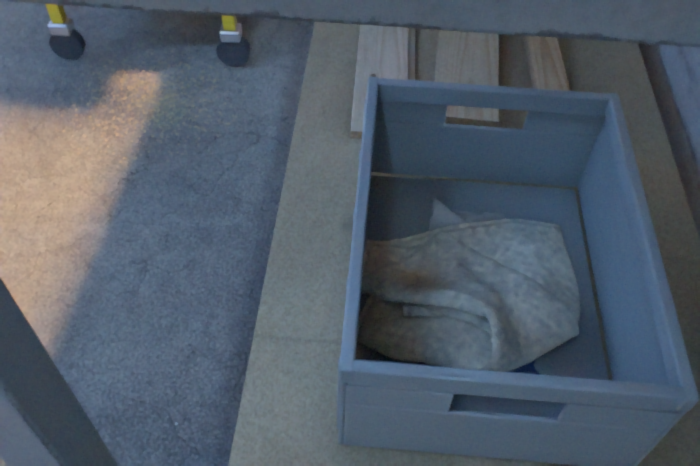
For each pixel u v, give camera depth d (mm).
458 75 1079
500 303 736
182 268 1140
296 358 779
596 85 1105
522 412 732
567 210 918
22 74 1454
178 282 1122
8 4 1618
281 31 1574
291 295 833
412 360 737
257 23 1592
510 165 923
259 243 1178
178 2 190
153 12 1611
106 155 1305
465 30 190
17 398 395
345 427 671
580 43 1178
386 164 941
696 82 1060
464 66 1094
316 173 966
